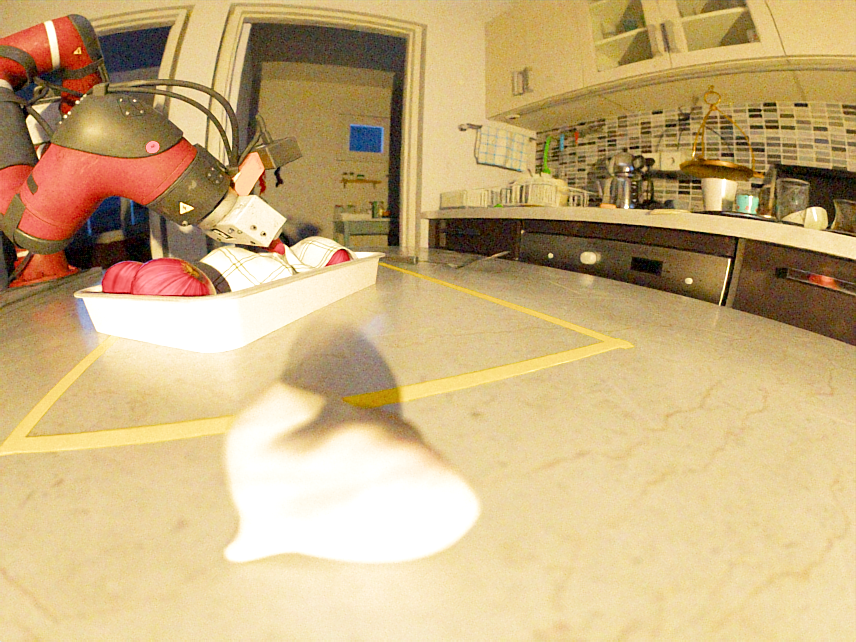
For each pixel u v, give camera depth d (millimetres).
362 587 65
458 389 179
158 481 91
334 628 50
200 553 66
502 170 1530
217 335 211
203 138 921
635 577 62
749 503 78
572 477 109
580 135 1296
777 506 72
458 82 1245
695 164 697
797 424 118
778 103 525
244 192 319
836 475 73
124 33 865
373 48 1857
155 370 181
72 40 146
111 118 146
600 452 122
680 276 575
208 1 610
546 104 1099
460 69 1217
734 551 60
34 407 112
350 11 893
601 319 323
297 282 286
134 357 197
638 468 110
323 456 56
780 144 593
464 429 143
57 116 367
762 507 74
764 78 440
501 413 156
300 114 2536
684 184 962
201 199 257
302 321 296
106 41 857
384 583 66
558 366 210
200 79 800
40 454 82
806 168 535
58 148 135
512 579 68
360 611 57
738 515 74
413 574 70
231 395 161
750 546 60
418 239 1502
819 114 423
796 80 368
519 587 65
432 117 1274
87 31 154
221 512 84
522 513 93
